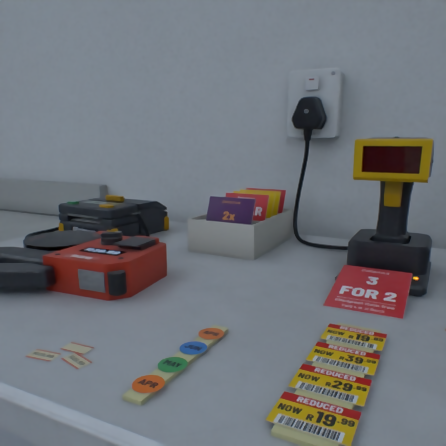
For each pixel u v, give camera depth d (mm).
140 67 797
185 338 328
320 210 706
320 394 249
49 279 415
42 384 266
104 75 838
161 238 664
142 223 639
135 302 401
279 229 617
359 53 624
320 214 707
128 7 779
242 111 727
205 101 753
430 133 607
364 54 621
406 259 447
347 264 484
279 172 722
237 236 547
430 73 590
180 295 419
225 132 750
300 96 641
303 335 334
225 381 269
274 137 712
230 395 255
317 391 252
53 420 235
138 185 865
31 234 665
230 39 706
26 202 994
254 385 265
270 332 339
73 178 941
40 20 878
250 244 541
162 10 750
